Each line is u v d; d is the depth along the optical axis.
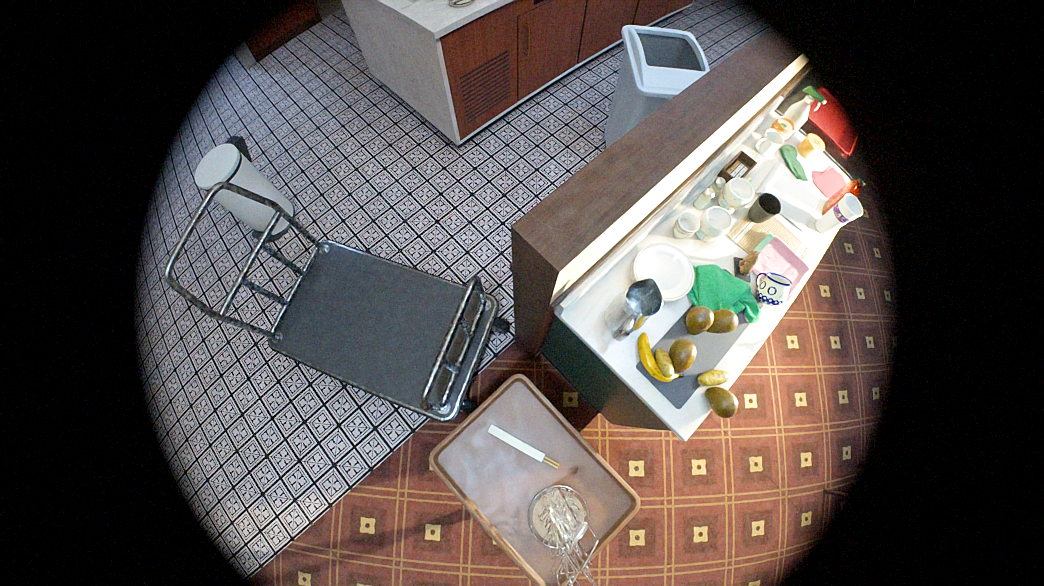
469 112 2.045
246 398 1.814
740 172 1.145
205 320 1.956
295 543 1.585
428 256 2.073
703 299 0.992
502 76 1.996
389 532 1.617
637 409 1.124
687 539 1.594
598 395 1.445
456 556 1.585
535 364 1.873
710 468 1.699
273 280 2.034
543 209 0.730
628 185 0.748
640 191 0.743
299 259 2.076
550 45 2.058
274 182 2.265
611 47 2.626
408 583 1.541
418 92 2.065
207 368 1.864
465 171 2.261
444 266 2.053
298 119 2.449
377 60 2.178
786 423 1.757
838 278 2.024
